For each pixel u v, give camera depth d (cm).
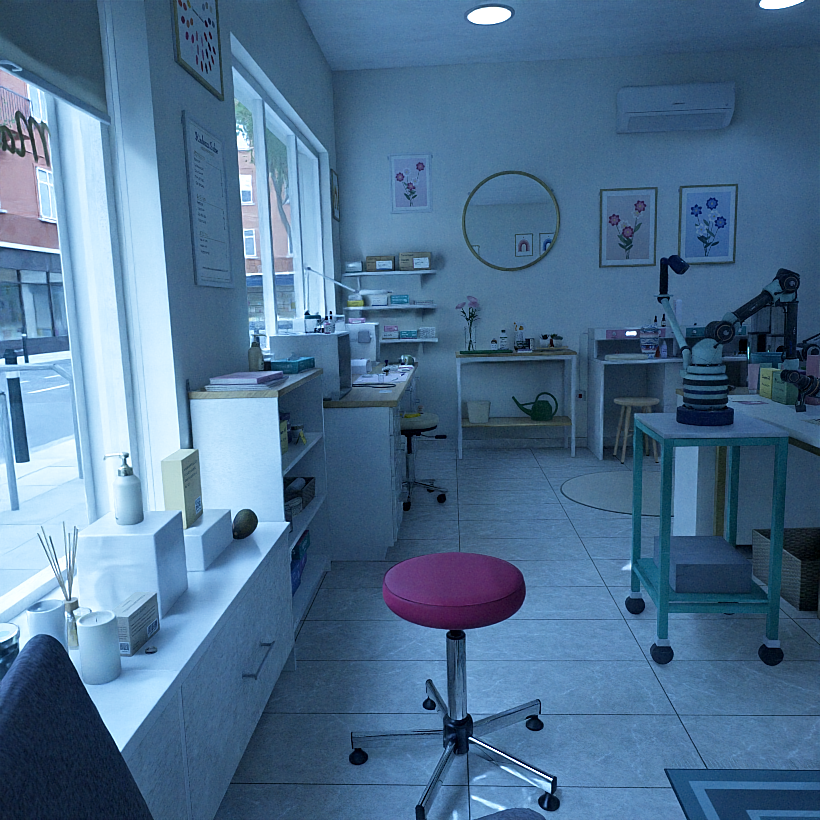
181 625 152.0
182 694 135.1
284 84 376.0
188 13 233.7
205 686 147.5
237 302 284.8
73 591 172.6
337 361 313.8
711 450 310.4
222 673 158.3
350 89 535.0
